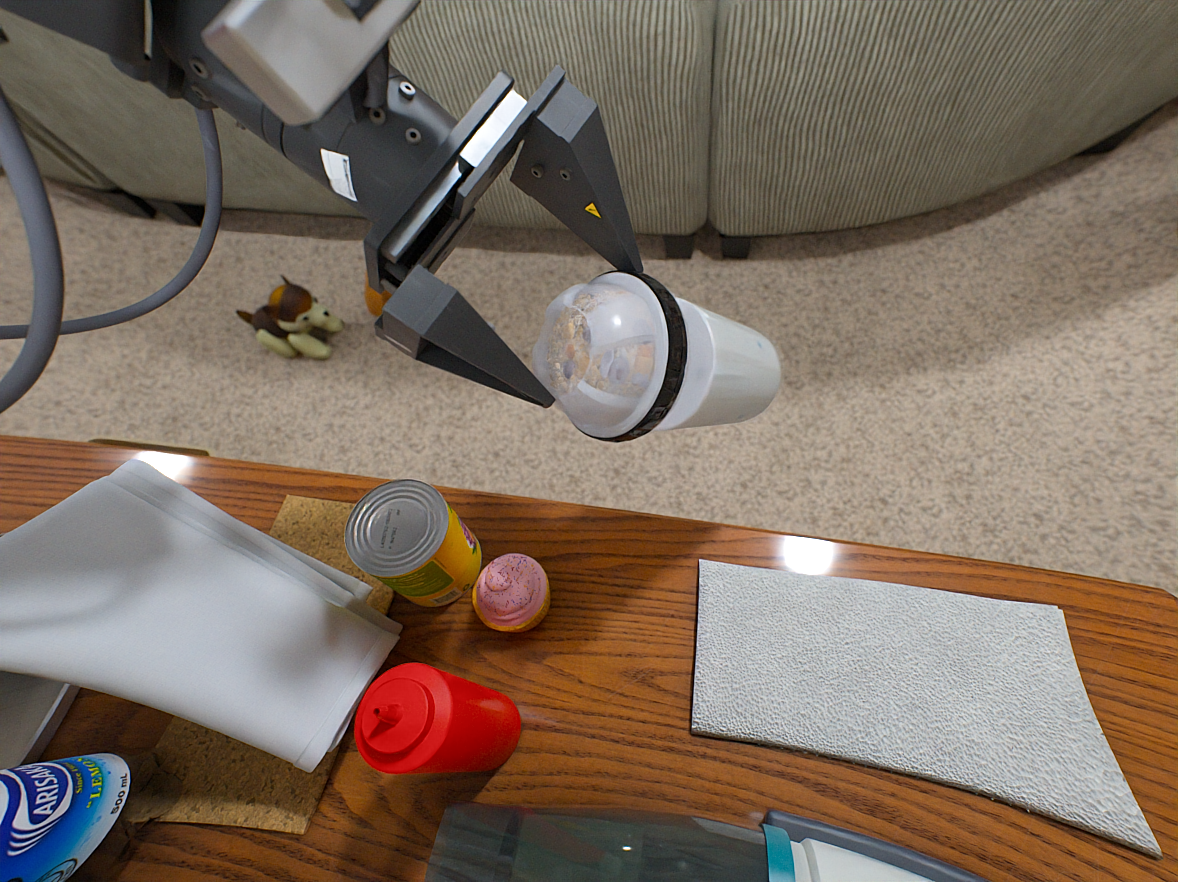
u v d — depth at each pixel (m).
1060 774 0.424
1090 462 1.338
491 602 0.476
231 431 1.643
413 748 0.334
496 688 0.494
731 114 1.299
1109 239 1.596
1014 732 0.434
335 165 0.268
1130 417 1.375
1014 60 1.245
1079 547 1.260
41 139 1.830
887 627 0.471
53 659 0.392
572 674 0.492
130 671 0.400
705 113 1.329
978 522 1.303
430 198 0.266
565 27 1.207
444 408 1.600
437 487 0.588
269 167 1.678
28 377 0.282
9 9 0.230
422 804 0.463
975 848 0.418
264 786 0.480
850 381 1.496
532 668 0.498
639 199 1.528
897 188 1.451
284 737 0.417
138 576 0.429
